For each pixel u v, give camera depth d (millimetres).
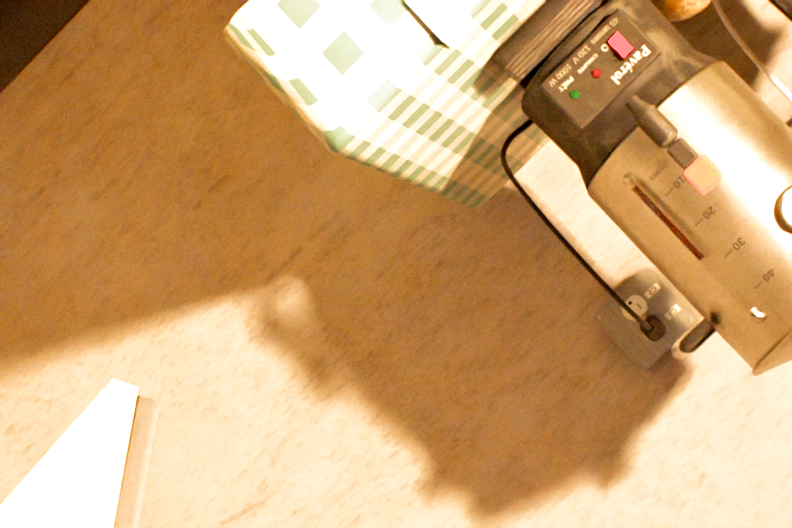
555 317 2580
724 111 2050
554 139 2152
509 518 2580
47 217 2761
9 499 118
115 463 126
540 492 2572
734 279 2030
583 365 2568
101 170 2745
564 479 2565
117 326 2726
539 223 2592
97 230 2742
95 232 2742
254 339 2678
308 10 1822
